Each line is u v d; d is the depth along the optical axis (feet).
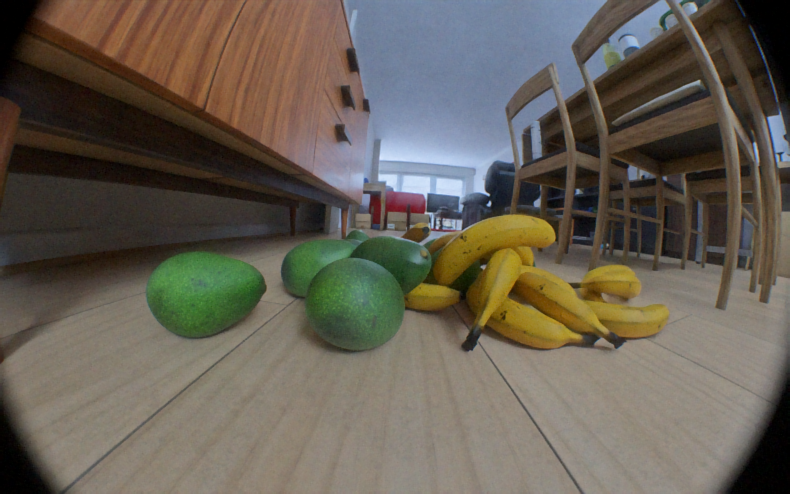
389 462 0.212
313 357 0.459
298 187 1.770
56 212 0.417
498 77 8.388
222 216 2.285
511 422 0.268
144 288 0.599
